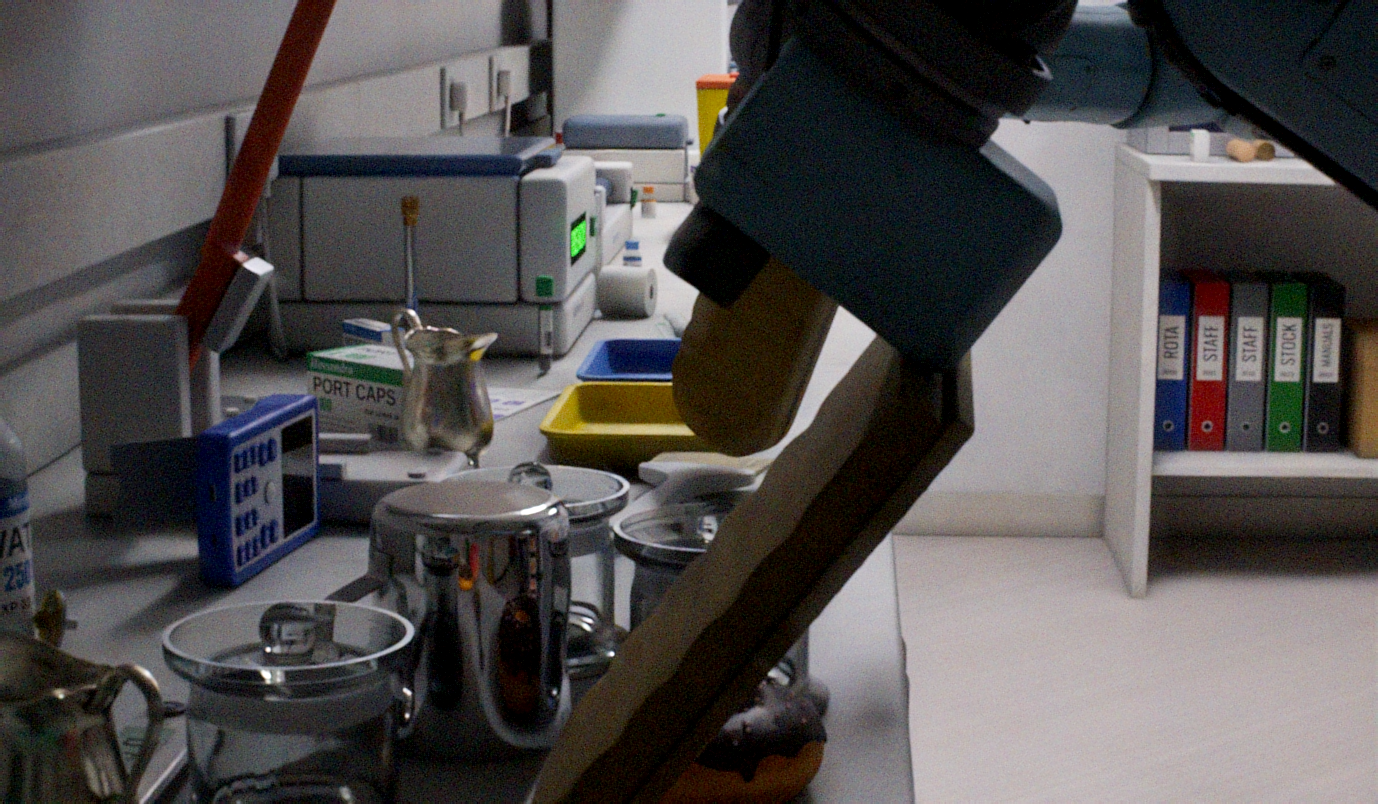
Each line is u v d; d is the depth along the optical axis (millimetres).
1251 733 3888
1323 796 3567
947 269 574
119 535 1436
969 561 5087
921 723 3966
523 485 1070
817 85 563
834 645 1213
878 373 601
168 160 1836
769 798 953
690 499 1531
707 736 587
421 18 3238
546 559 1022
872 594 1315
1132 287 4838
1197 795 3588
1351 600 4739
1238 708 4028
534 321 2121
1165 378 4892
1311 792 3587
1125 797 3586
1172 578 4934
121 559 1376
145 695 774
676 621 627
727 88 3049
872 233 573
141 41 1913
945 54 544
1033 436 5282
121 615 1253
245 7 2258
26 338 1648
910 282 576
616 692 633
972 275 574
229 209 1478
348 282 2124
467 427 1597
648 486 1593
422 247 2115
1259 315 4857
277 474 1371
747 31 1364
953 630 4542
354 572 1355
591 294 2329
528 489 1062
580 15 3984
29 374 1599
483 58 3492
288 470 1389
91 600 1282
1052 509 5295
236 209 1478
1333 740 3840
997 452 5293
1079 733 3904
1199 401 4897
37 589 1303
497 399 1903
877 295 577
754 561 581
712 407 1547
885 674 1162
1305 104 573
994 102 555
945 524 5315
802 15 558
